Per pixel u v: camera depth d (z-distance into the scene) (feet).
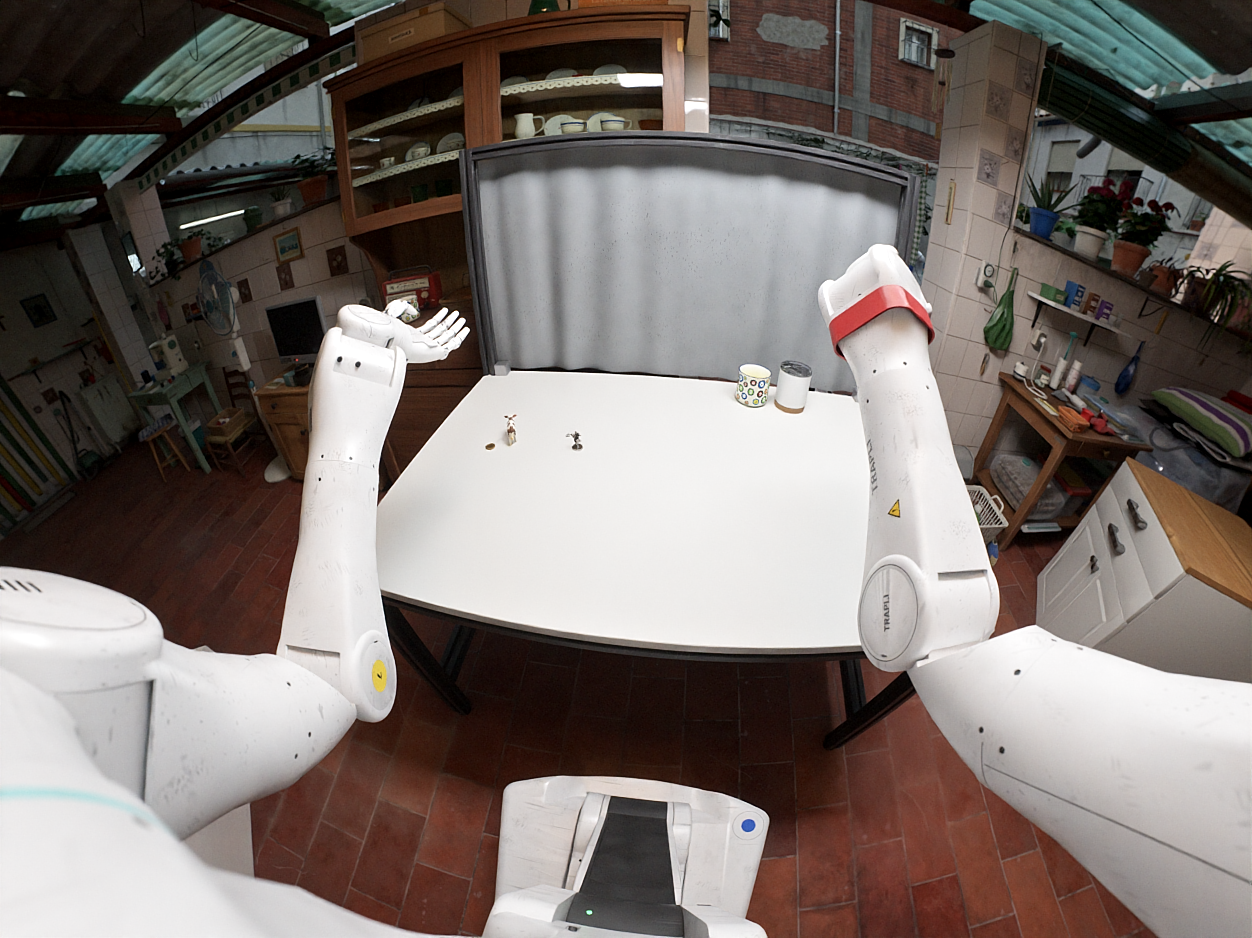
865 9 9.487
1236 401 2.657
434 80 3.458
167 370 5.691
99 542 4.596
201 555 4.839
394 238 4.925
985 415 5.369
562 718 3.607
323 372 1.049
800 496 2.601
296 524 5.687
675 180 2.925
